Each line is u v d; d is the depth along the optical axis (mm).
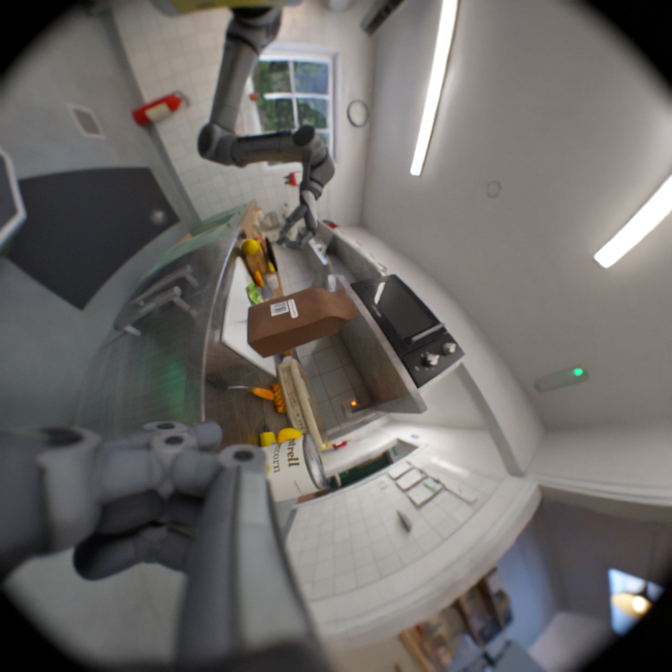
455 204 731
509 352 720
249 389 221
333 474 1945
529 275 469
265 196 1300
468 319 988
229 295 272
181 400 139
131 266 426
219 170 841
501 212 472
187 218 987
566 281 270
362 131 899
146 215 479
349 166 1272
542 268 380
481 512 315
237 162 197
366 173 1379
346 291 543
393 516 631
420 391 702
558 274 302
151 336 200
